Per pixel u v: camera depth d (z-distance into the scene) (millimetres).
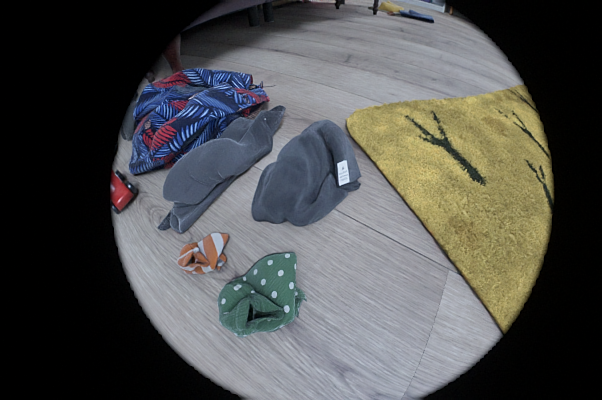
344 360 184
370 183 318
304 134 310
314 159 292
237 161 298
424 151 350
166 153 280
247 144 330
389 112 419
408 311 212
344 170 284
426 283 230
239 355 181
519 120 443
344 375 175
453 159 337
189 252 219
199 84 367
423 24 1108
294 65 589
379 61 628
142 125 287
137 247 240
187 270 216
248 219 275
